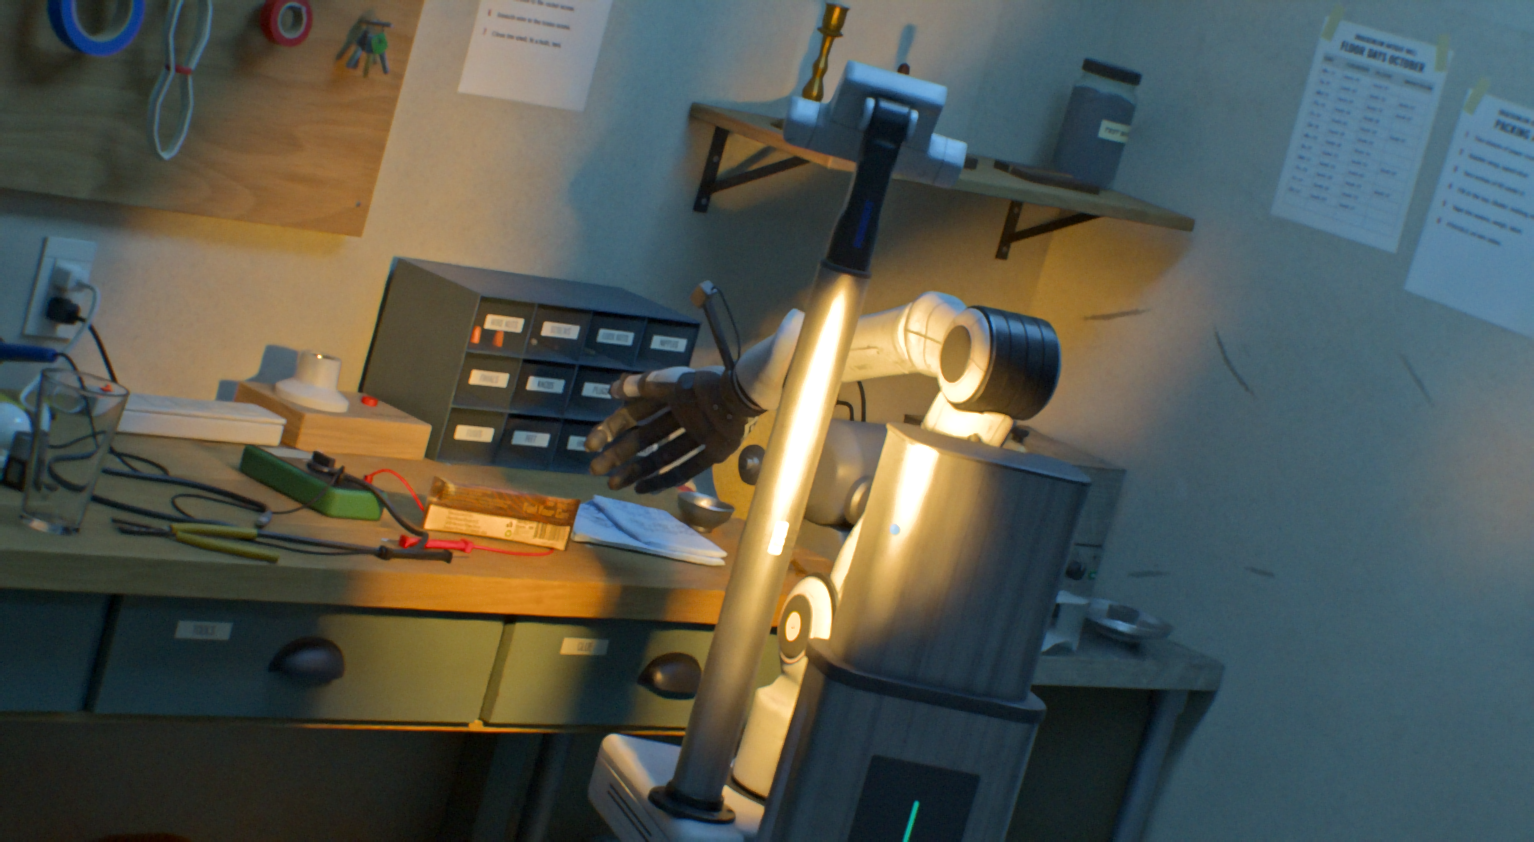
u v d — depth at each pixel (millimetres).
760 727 4130
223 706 4163
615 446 4544
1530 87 5286
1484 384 5304
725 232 5337
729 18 5217
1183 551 5616
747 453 5129
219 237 4743
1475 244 5326
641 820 4055
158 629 4069
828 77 5381
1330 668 5439
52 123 4487
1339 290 5469
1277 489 5516
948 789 3903
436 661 4358
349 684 4279
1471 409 5315
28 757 4788
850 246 3904
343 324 4921
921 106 3913
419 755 5245
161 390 4755
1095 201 5434
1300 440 5496
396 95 4825
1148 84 5710
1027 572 3891
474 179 4996
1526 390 5260
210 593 4054
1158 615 5638
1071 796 5720
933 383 5729
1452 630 5313
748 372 4354
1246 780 5519
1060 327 5788
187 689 4122
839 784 3872
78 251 4599
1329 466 5461
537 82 5017
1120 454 5701
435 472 4794
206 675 4134
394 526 4437
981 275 5728
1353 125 5469
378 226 4911
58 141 4500
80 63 4488
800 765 3888
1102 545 5712
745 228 5361
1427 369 5365
